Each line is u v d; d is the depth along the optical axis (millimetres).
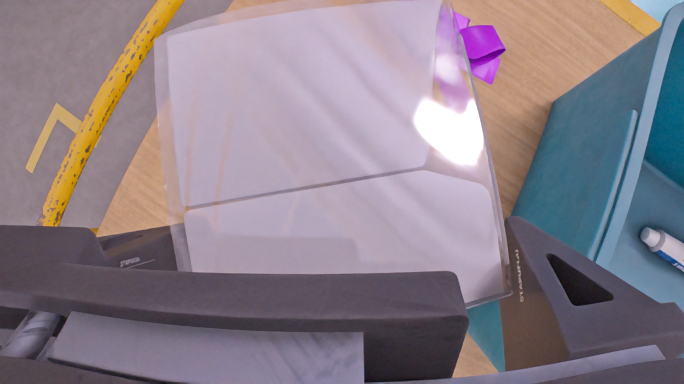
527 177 429
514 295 91
